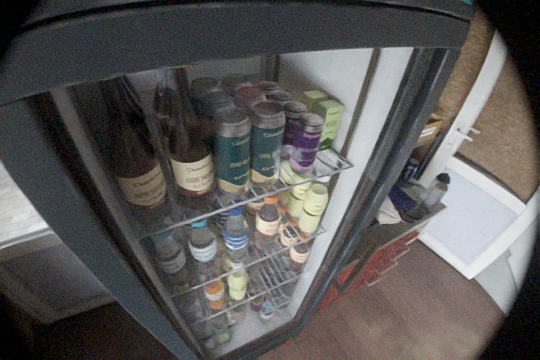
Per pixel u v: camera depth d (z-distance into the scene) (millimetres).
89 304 1479
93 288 1421
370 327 1546
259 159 451
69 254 1166
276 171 489
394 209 1140
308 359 1405
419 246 2020
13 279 1064
